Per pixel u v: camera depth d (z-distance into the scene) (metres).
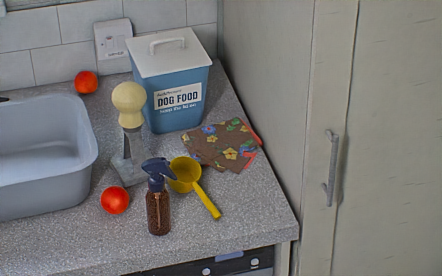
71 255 1.583
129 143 1.699
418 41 1.483
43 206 1.653
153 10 1.980
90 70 2.034
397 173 1.671
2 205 1.617
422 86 1.549
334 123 1.536
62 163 1.786
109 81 2.034
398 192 1.705
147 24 1.999
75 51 1.991
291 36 1.539
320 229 1.698
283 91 1.649
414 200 1.733
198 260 1.725
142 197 1.708
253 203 1.693
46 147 1.829
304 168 1.602
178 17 2.010
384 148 1.620
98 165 1.788
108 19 1.963
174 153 1.818
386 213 1.734
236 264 1.764
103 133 1.874
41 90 2.006
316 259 1.751
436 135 1.636
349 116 1.546
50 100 1.790
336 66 1.458
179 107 1.830
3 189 1.586
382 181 1.674
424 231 1.801
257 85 1.837
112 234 1.626
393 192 1.701
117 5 1.948
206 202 1.660
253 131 1.877
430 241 1.827
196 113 1.860
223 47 2.105
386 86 1.526
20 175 1.756
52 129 1.824
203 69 1.781
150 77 1.747
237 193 1.717
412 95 1.556
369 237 1.765
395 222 1.759
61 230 1.635
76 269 1.557
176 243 1.606
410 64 1.510
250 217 1.661
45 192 1.627
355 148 1.599
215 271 1.760
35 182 1.599
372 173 1.652
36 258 1.577
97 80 1.988
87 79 1.963
